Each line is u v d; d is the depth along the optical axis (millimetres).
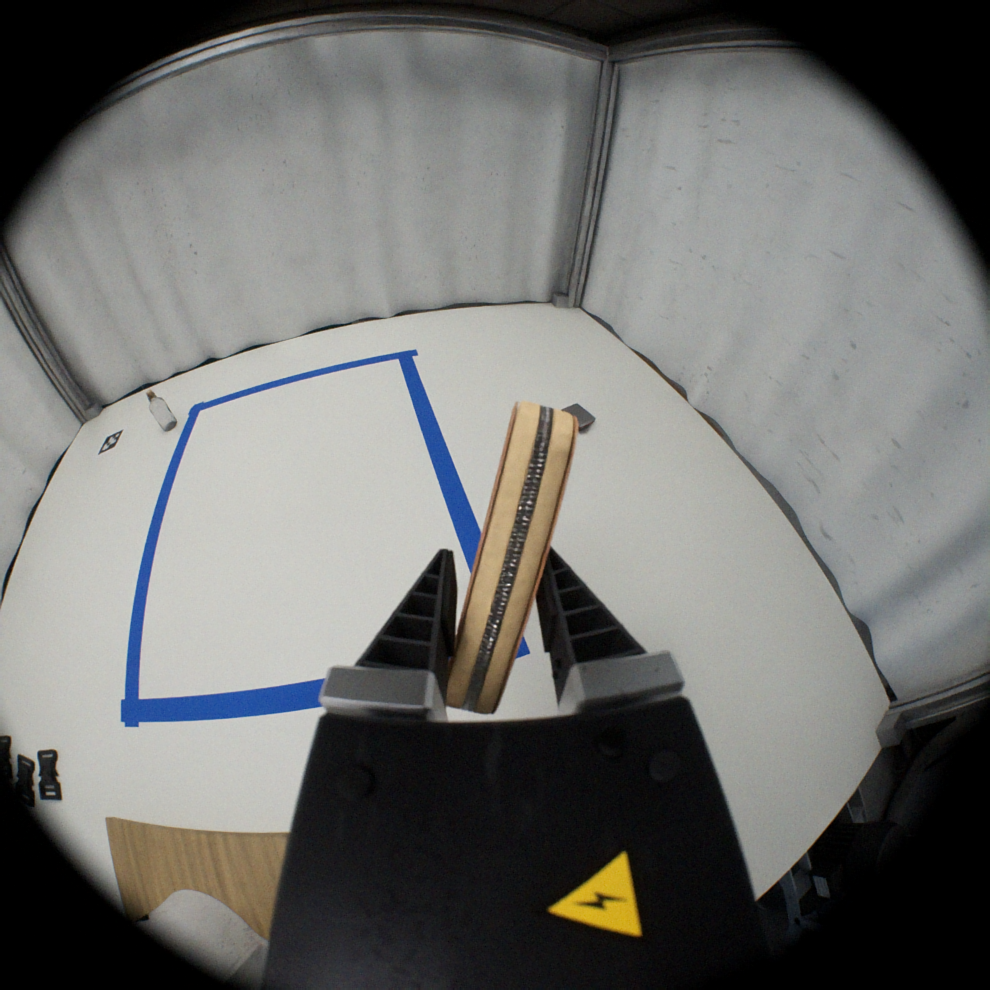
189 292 558
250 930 104
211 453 501
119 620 298
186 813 179
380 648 87
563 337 782
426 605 103
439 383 628
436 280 802
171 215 400
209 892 120
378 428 544
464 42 316
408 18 231
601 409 603
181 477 464
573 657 79
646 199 546
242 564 379
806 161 211
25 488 358
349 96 368
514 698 309
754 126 245
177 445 513
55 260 281
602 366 705
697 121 330
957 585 168
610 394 636
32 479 380
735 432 564
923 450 216
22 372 323
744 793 221
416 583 106
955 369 141
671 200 490
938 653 180
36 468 401
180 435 531
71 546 349
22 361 317
